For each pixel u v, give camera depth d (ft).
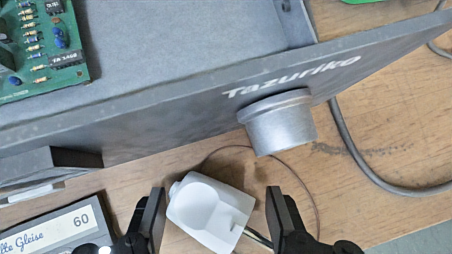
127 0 0.602
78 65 0.537
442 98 0.662
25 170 0.243
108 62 0.580
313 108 0.641
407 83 0.662
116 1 0.601
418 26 0.247
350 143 0.616
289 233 0.421
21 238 0.539
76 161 0.293
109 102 0.222
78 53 0.526
